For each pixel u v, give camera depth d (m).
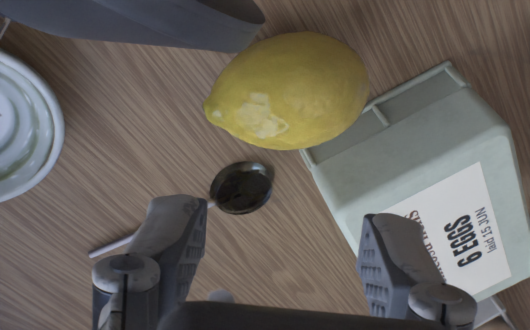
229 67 0.304
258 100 0.291
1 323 0.411
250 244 0.426
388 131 0.350
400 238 0.134
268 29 0.325
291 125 0.295
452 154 0.323
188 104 0.341
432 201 0.341
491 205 0.357
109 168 0.355
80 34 0.185
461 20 0.354
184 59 0.323
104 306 0.107
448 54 0.367
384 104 0.368
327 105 0.293
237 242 0.422
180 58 0.322
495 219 0.366
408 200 0.335
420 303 0.109
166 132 0.349
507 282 0.414
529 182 0.463
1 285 0.390
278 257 0.443
